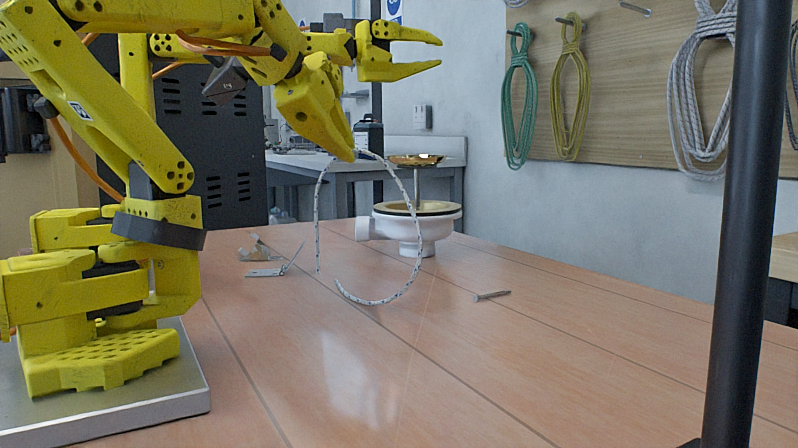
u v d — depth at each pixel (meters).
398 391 0.339
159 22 0.335
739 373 0.207
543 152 2.031
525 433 0.291
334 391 0.340
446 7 2.561
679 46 1.504
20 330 0.305
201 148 1.600
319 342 0.419
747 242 0.200
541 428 0.295
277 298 0.529
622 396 0.329
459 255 0.705
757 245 0.199
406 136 2.975
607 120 1.753
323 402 0.326
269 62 0.436
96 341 0.334
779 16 0.186
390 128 3.184
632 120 1.666
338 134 0.486
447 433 0.292
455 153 2.558
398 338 0.426
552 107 1.901
